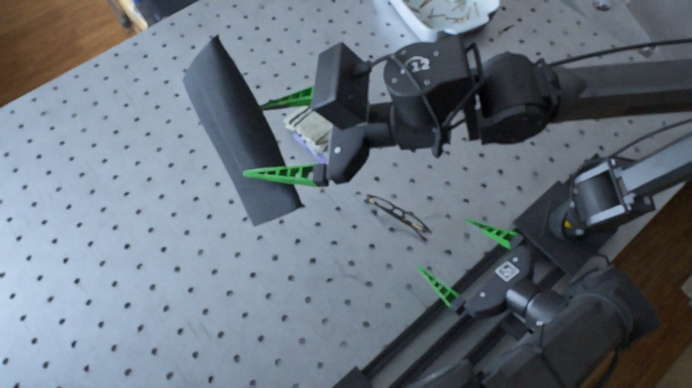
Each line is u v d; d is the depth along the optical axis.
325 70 0.381
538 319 0.515
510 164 0.856
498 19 1.027
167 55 0.991
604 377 0.364
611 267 0.448
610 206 0.624
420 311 0.734
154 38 1.015
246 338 0.718
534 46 0.989
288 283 0.758
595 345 0.369
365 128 0.432
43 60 2.157
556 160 0.858
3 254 0.788
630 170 0.589
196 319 0.733
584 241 0.748
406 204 0.821
